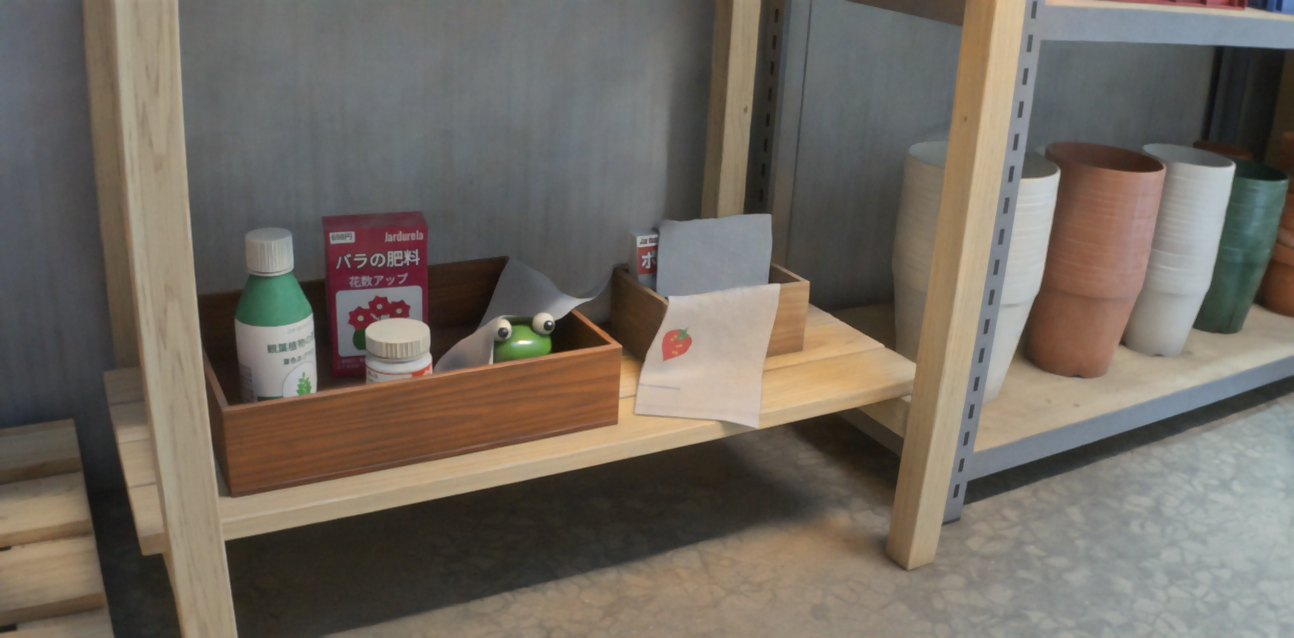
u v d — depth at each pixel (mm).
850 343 1444
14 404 1305
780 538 1418
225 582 916
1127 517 1495
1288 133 1954
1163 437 1728
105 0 1133
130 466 1050
